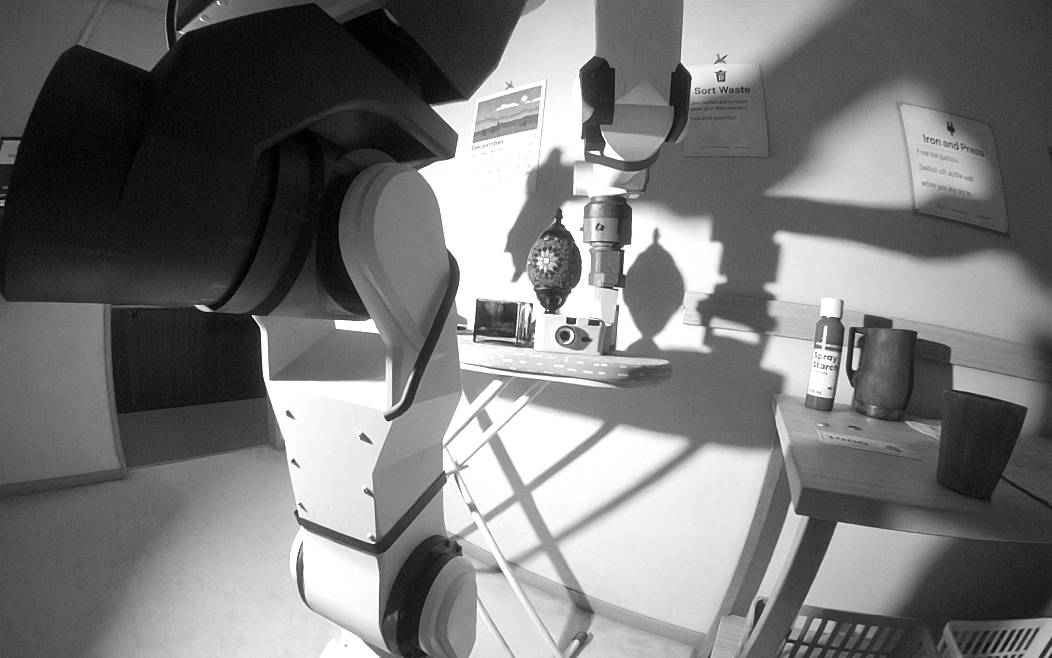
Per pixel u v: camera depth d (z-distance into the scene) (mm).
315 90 142
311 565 297
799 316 727
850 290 665
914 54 436
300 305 195
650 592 954
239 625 705
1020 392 395
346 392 264
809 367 731
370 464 257
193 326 2313
